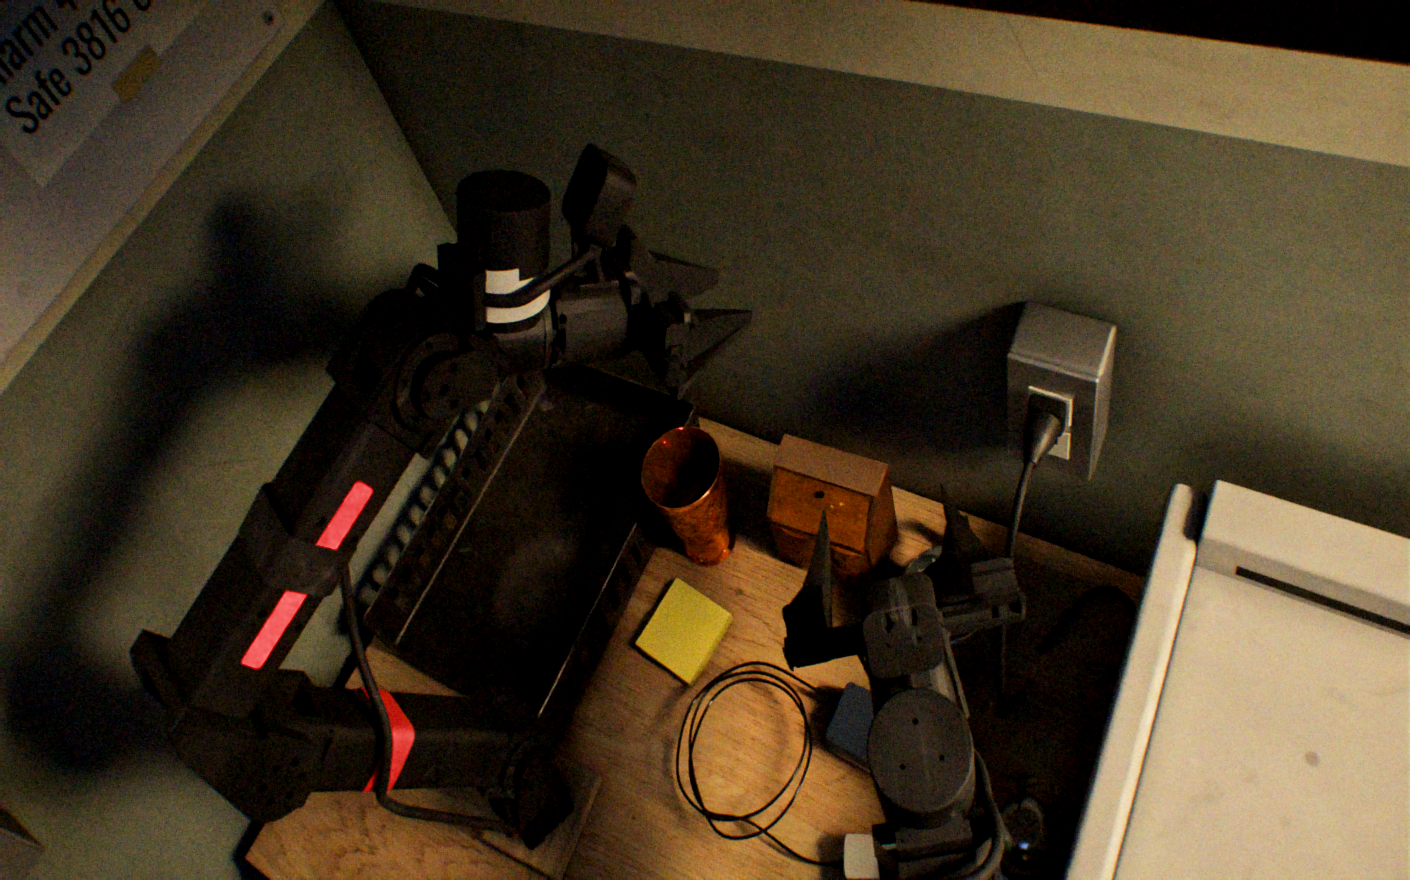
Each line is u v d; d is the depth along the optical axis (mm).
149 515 909
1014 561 984
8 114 722
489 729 833
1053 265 726
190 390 918
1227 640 719
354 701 741
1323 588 695
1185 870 653
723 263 939
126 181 810
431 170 1096
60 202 768
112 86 782
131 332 856
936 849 581
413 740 757
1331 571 684
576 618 1079
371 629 1067
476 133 996
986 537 1005
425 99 999
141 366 871
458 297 649
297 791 668
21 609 824
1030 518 979
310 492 612
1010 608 671
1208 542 725
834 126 740
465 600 1129
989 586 661
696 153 844
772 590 1039
